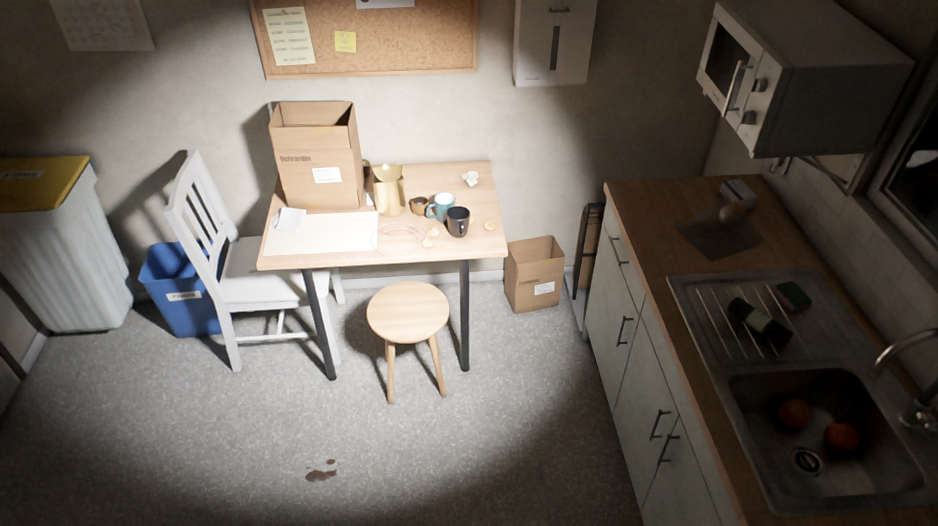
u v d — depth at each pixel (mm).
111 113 2483
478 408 2707
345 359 2901
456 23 2345
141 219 2839
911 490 1524
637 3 2364
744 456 1529
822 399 1811
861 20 1832
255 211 2863
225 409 2701
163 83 2418
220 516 2356
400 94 2532
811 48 1680
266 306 2598
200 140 2596
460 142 2708
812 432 1775
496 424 2649
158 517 2353
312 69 2419
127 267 3022
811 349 1781
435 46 2398
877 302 1819
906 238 1753
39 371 2849
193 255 2367
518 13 2259
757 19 1824
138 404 2720
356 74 2441
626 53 2496
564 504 2392
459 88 2536
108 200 2756
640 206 2259
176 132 2562
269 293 2573
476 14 2323
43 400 2735
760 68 1703
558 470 2495
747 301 1915
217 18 2271
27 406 2712
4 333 2710
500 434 2613
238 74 2419
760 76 1705
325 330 2605
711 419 1606
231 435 2608
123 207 2788
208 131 2571
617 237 2323
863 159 1851
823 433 1772
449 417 2673
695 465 1728
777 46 1689
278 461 2521
